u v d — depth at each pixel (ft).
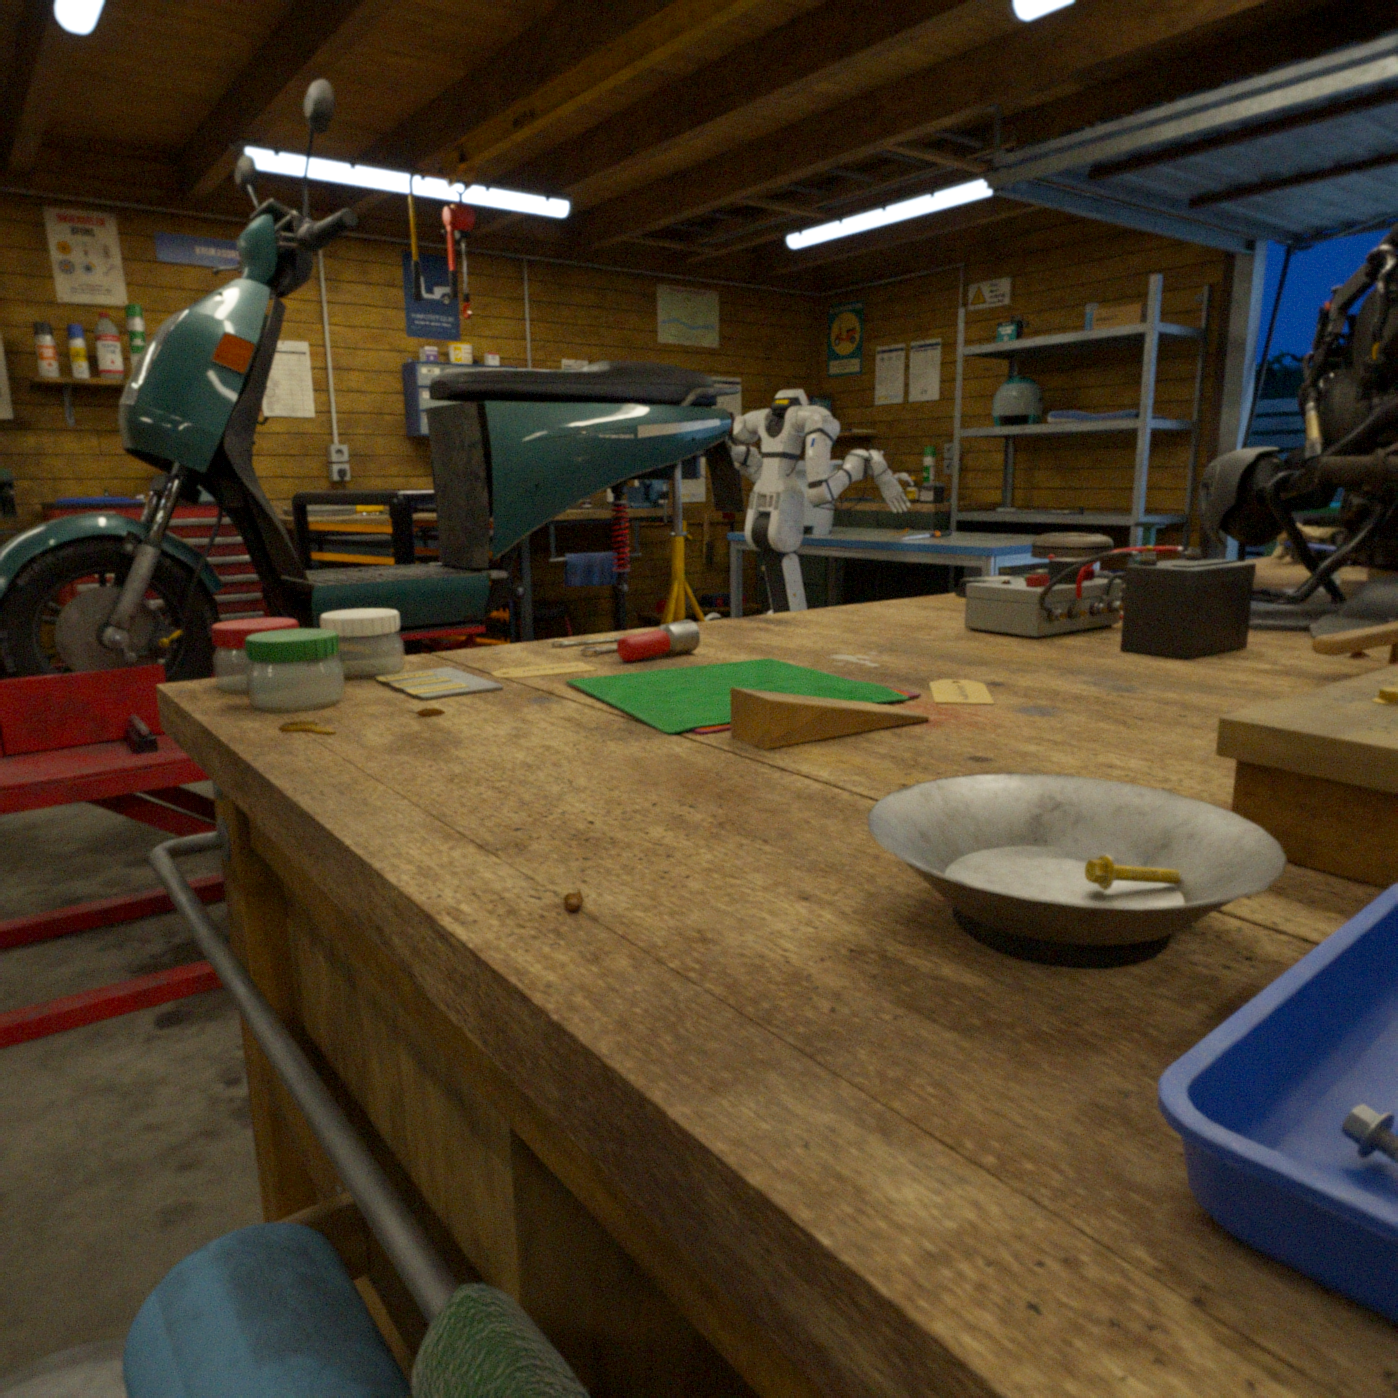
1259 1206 0.719
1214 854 1.275
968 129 12.864
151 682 6.980
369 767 2.040
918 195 13.594
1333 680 2.776
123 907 7.991
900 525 17.183
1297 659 3.092
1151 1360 0.656
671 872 1.478
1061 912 1.080
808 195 14.631
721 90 10.645
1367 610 3.451
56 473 13.244
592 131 12.621
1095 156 9.562
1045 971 1.170
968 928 1.258
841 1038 1.036
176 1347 1.752
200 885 8.321
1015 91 10.115
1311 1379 0.643
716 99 10.726
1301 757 1.410
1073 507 16.517
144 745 6.584
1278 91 8.261
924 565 16.884
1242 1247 0.750
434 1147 2.134
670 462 8.877
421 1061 2.125
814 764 2.024
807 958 1.209
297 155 11.544
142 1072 5.945
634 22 8.495
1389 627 2.883
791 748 2.146
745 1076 0.972
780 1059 1.000
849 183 13.989
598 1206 1.370
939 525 16.716
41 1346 4.060
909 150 11.906
